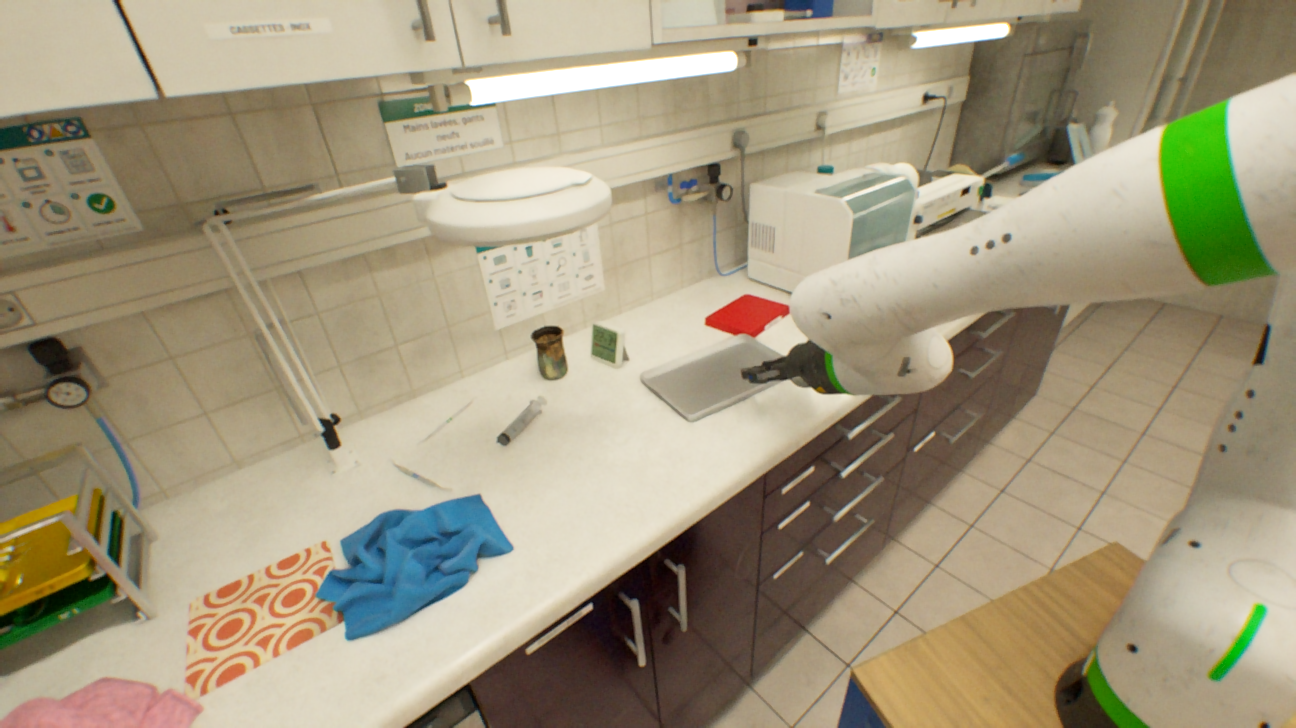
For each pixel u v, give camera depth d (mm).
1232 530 483
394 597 658
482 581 718
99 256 709
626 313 1391
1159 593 468
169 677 630
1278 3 2332
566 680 821
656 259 1402
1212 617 425
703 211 1443
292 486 909
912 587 1654
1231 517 497
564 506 826
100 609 720
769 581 1172
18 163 663
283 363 827
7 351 720
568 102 1091
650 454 915
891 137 1880
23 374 738
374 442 999
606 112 1153
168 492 902
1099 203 386
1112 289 406
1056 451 2111
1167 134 364
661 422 988
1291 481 484
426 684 604
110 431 791
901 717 595
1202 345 2675
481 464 924
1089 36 2045
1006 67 1958
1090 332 2860
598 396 1076
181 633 680
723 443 925
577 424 1002
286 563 763
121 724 543
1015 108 1986
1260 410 496
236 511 866
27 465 705
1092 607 686
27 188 676
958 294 503
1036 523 1822
